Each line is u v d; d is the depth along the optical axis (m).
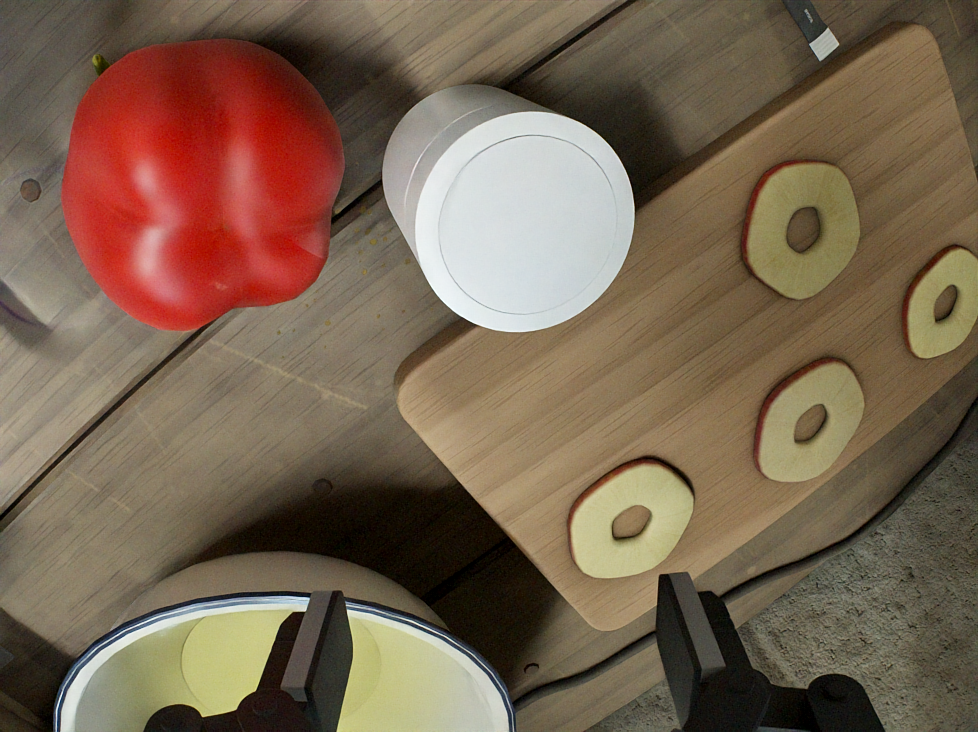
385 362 0.280
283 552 0.268
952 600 0.346
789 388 0.303
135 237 0.168
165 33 0.212
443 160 0.165
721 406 0.305
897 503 0.382
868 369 0.318
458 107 0.189
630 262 0.267
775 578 0.378
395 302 0.271
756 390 0.306
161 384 0.262
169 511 0.284
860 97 0.260
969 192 0.292
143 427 0.267
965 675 0.312
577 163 0.171
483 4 0.233
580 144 0.170
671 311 0.280
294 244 0.188
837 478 0.367
